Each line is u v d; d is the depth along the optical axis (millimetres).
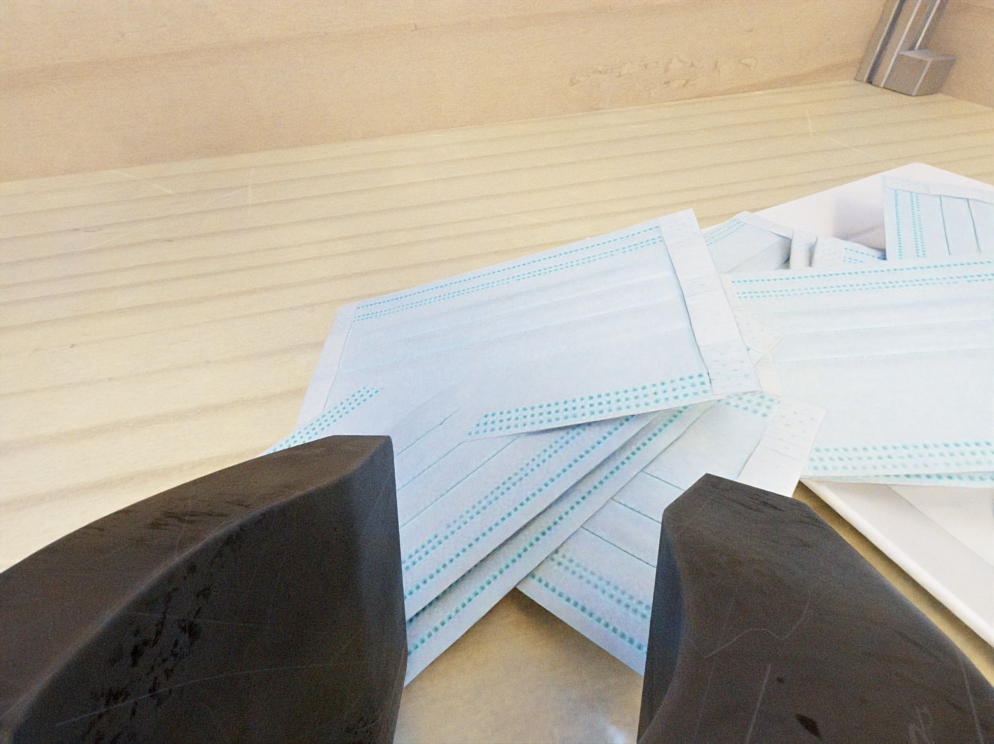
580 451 162
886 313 191
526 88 515
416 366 207
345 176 437
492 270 234
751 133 483
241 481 71
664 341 170
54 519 196
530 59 499
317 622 74
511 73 502
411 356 214
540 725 142
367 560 86
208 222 380
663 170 425
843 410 171
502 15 468
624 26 501
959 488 183
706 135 483
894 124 488
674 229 204
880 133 472
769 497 76
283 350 266
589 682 149
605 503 157
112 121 444
